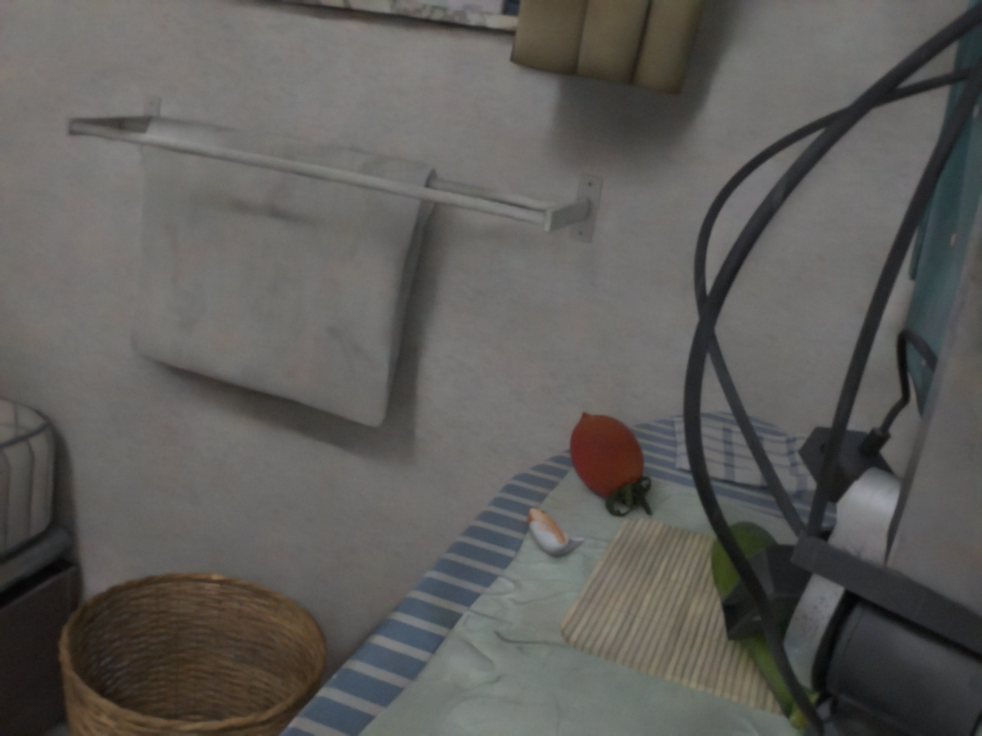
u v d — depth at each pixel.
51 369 1.479
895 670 0.319
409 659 0.532
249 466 1.393
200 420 1.403
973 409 0.296
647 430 0.969
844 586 0.330
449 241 1.207
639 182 1.113
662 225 1.117
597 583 0.641
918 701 0.313
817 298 1.079
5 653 1.402
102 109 1.329
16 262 1.451
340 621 1.410
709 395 1.148
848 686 0.334
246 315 1.217
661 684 0.545
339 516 1.363
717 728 0.511
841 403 0.317
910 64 0.263
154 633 1.402
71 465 1.515
